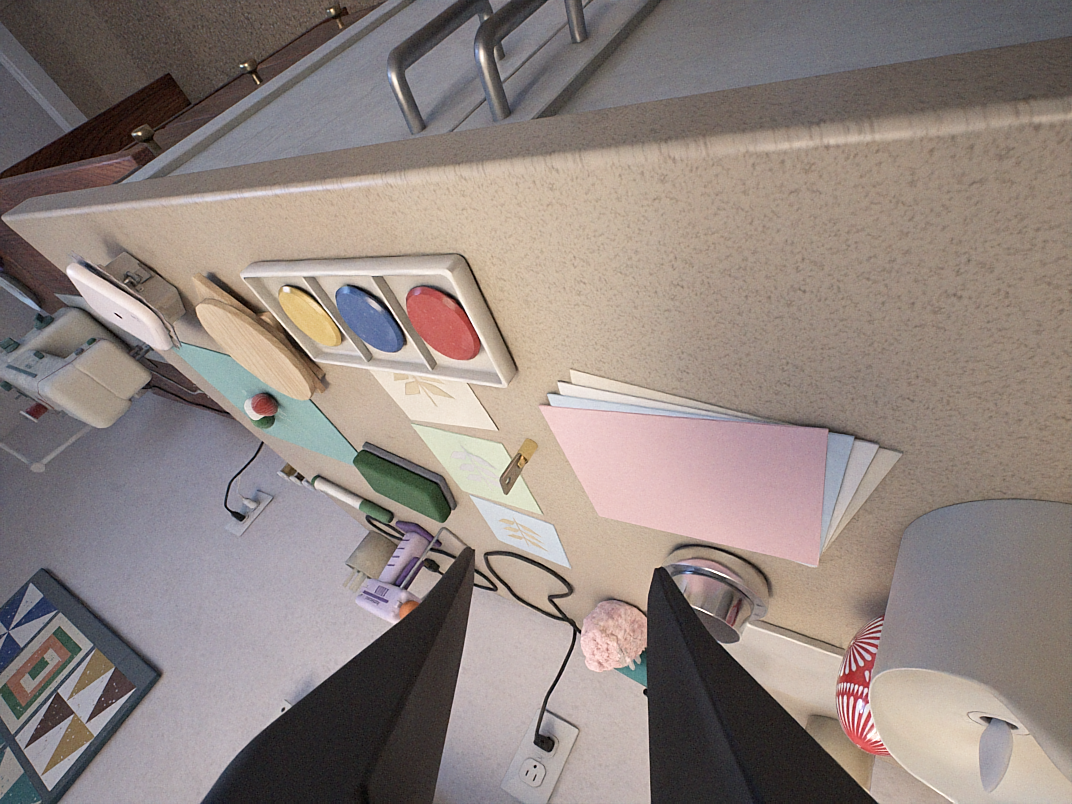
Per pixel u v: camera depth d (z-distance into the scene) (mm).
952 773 188
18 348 1045
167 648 959
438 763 114
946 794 187
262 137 432
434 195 180
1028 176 103
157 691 906
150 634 994
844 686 241
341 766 68
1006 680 143
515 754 659
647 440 238
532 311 206
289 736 72
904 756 193
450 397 301
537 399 260
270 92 516
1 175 1169
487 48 230
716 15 266
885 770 541
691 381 197
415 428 369
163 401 1560
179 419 1463
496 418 299
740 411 198
